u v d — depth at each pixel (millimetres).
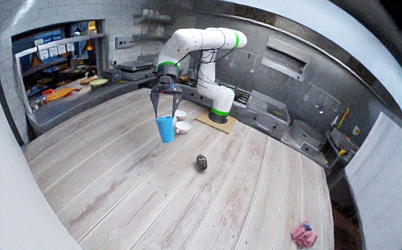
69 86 1496
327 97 1526
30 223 154
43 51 775
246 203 638
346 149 1378
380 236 366
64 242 270
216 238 515
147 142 850
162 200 605
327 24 547
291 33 1253
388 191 420
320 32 655
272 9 772
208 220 565
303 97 1787
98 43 1460
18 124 953
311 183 786
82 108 1192
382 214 427
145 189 631
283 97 1978
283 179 778
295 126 1742
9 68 600
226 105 984
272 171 814
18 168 301
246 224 564
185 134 950
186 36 467
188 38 475
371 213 570
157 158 769
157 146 835
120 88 1481
